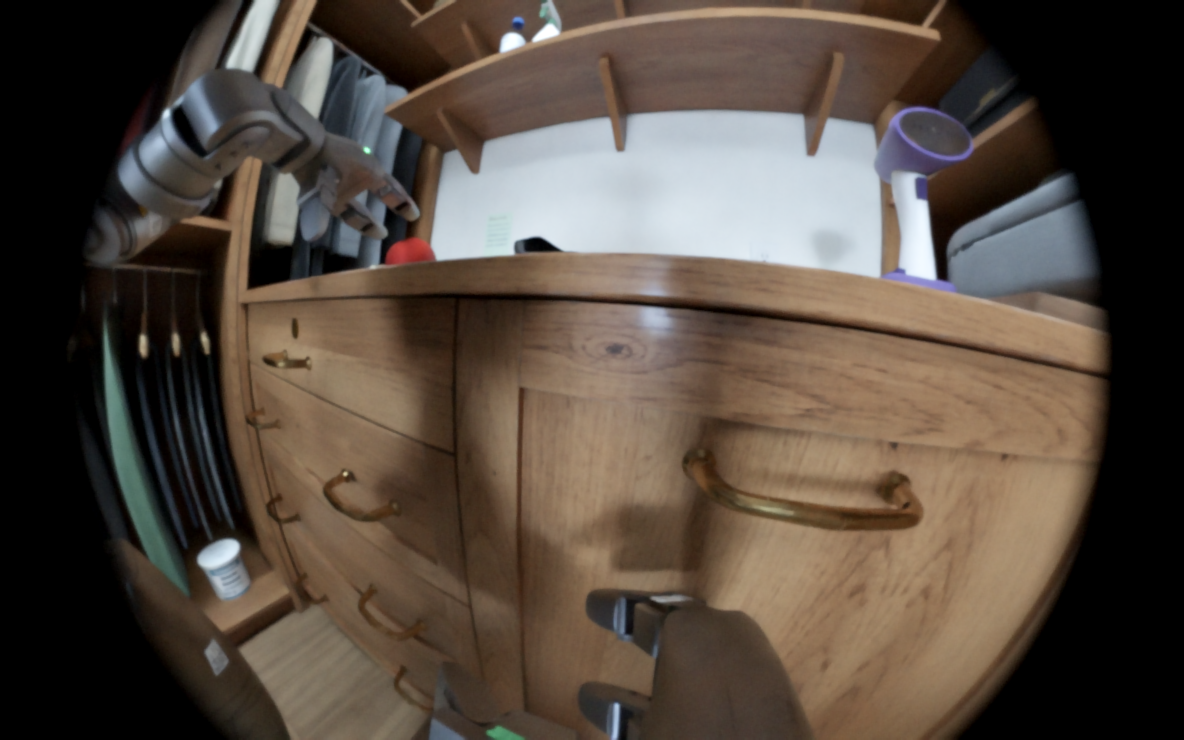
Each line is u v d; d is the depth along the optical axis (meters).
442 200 0.875
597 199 0.705
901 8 0.299
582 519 0.197
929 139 0.175
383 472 0.276
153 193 0.080
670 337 0.158
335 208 0.242
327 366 0.285
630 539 0.186
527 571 0.221
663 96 0.561
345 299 0.258
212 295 0.468
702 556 0.171
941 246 0.419
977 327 0.085
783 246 0.574
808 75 0.390
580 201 0.720
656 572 0.183
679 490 0.172
